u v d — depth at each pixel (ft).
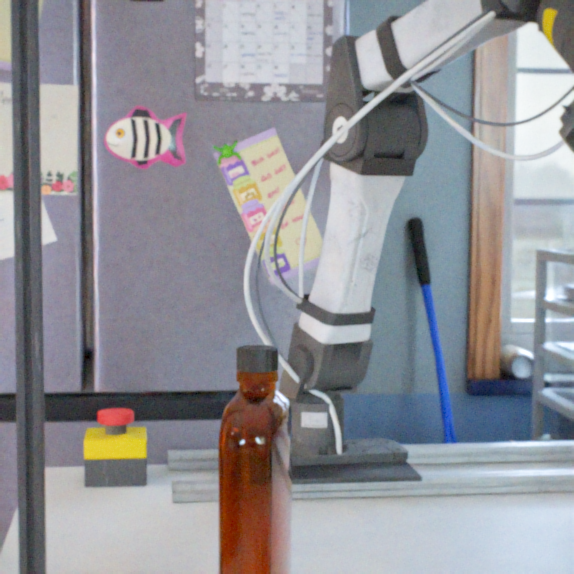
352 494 4.098
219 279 5.850
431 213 8.205
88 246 6.019
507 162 8.478
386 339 8.256
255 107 5.789
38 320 2.931
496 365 8.304
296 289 5.895
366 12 8.025
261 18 5.732
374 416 8.300
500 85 8.108
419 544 3.564
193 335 5.863
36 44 2.868
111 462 4.221
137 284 5.810
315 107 5.819
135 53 5.704
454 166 8.190
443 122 8.153
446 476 4.149
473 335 8.265
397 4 8.042
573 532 3.701
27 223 2.919
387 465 4.227
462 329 8.307
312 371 4.162
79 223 5.761
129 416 4.284
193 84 5.747
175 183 5.783
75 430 5.846
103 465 4.219
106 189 5.751
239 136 5.794
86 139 5.968
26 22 2.874
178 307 5.842
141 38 5.700
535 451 4.676
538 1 3.234
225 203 5.817
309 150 5.836
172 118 5.748
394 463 4.259
